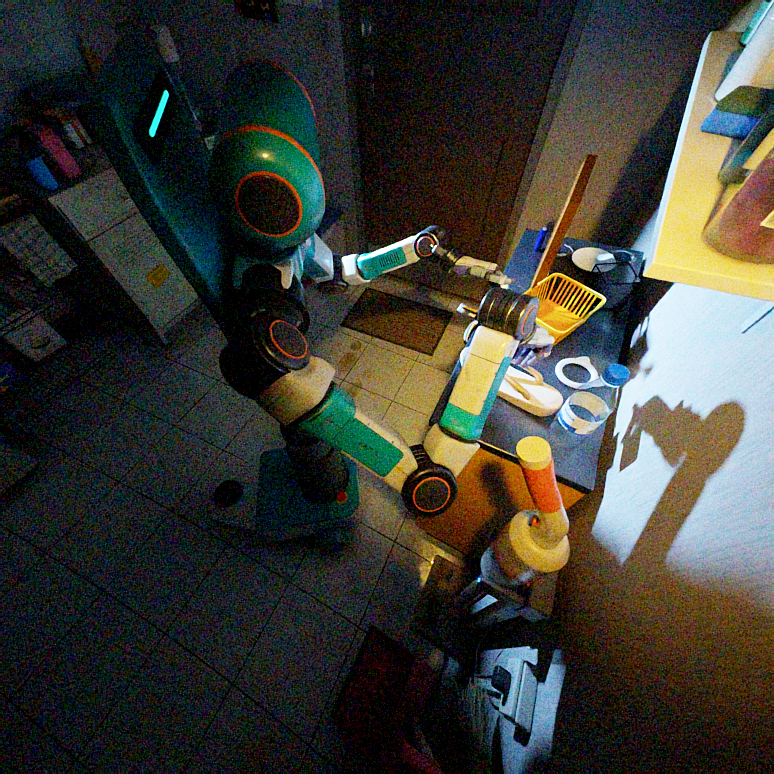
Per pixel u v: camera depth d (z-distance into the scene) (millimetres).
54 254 1587
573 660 606
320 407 542
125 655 1338
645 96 1365
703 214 452
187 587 1439
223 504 1373
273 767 1178
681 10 1217
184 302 2120
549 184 1664
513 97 1515
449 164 1789
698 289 694
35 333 1854
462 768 728
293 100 487
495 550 662
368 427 571
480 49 1464
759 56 559
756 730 306
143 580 1460
